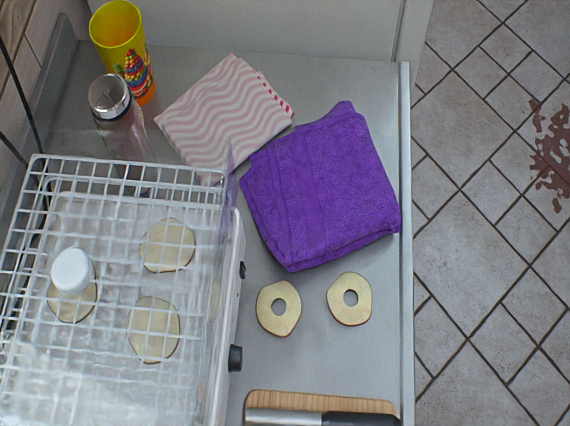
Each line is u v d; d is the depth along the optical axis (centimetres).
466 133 196.1
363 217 76.3
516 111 199.7
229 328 67.7
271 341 74.0
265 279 77.5
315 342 73.8
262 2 91.8
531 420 156.5
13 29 78.9
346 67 92.6
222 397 64.8
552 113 199.2
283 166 81.5
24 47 81.8
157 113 89.3
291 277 77.6
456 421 156.7
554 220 181.8
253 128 86.3
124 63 81.4
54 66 88.2
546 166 190.5
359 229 75.9
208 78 91.8
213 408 62.2
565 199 184.9
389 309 75.5
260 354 73.3
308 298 76.3
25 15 81.6
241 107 88.4
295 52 99.9
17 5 79.5
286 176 80.8
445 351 164.8
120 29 85.9
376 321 74.9
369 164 80.6
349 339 73.9
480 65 208.4
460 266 175.7
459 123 197.9
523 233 180.1
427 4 88.7
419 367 163.0
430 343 165.9
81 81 92.2
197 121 87.4
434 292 172.3
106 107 68.5
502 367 162.7
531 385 160.4
